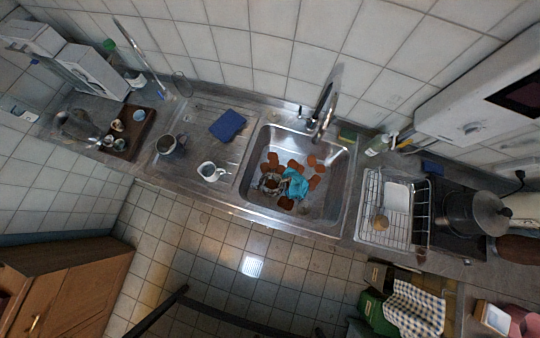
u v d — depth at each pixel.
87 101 0.811
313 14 0.375
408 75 0.430
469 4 0.255
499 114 0.336
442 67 0.373
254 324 1.070
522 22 0.245
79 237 1.139
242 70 0.641
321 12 0.365
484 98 0.320
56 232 0.971
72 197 1.021
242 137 0.747
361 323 1.189
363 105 0.605
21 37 0.487
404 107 0.536
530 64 0.237
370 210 0.638
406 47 0.367
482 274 0.580
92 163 1.104
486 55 0.311
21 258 0.709
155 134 0.749
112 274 1.143
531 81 0.254
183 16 0.473
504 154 0.533
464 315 0.539
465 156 0.626
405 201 0.638
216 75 0.709
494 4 0.241
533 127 0.403
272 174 0.799
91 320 1.018
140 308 1.254
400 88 0.477
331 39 0.420
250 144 0.731
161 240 1.417
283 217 0.651
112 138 0.724
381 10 0.319
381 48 0.393
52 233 0.948
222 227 1.459
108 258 1.068
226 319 1.068
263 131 0.796
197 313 1.258
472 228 0.508
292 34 0.443
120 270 1.211
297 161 0.916
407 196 0.638
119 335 1.188
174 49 0.617
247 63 0.599
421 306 0.679
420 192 0.680
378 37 0.372
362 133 0.747
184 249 1.401
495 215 0.470
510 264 0.588
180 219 1.471
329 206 0.778
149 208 1.493
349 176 0.696
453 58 0.344
